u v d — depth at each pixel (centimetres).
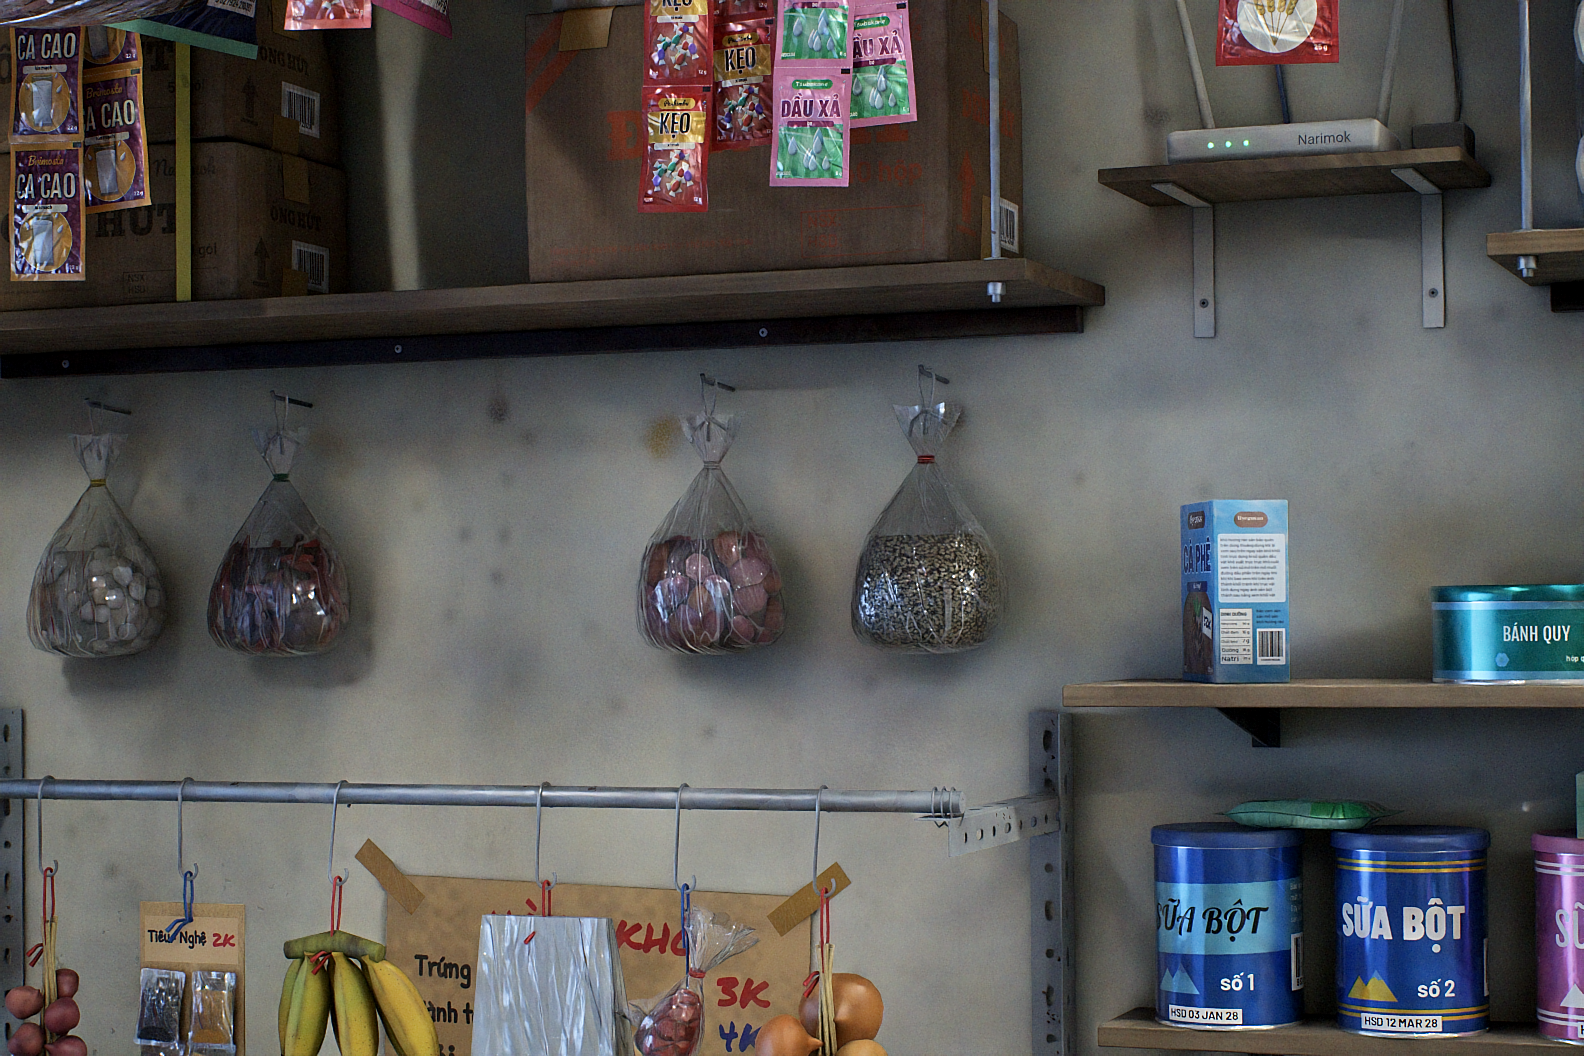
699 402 287.4
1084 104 274.4
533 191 268.7
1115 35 273.4
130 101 260.3
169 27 257.6
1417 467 263.1
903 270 254.4
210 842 305.8
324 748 301.3
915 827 278.9
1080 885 273.2
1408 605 263.1
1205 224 269.8
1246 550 250.1
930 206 255.4
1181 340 270.8
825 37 235.0
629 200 265.1
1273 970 255.8
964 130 258.2
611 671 290.2
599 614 290.8
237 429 305.5
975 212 260.6
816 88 235.0
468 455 296.1
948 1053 277.4
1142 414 271.9
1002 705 276.2
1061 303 270.6
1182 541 261.9
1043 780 273.9
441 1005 295.6
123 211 283.4
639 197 240.7
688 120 239.7
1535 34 260.1
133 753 309.2
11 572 314.9
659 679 288.4
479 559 295.5
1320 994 265.3
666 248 263.9
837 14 235.0
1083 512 273.7
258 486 304.5
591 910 290.0
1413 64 263.8
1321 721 265.7
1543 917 248.6
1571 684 237.4
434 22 257.1
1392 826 261.7
